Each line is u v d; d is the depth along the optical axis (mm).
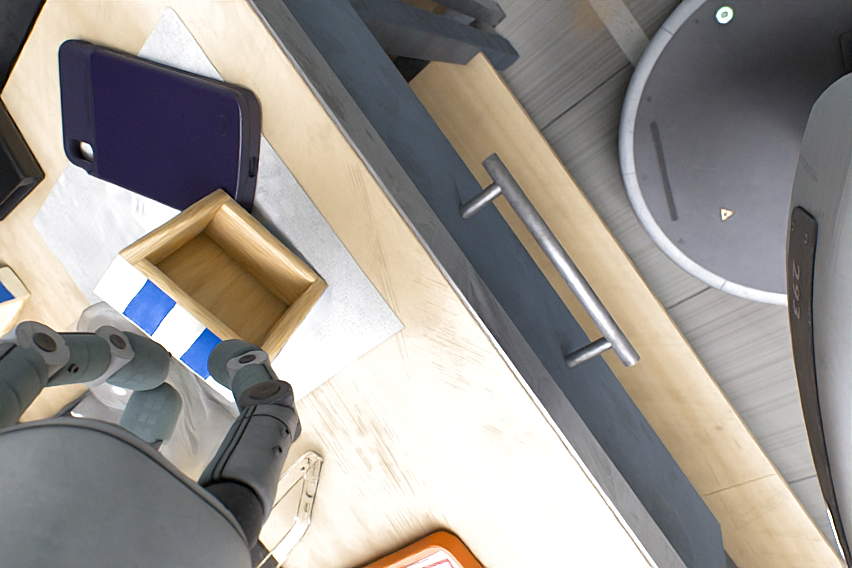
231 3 277
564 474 282
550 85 1052
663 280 1077
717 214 787
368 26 517
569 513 288
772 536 881
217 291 279
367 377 316
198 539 89
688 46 739
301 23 338
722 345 1069
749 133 741
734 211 777
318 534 376
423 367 298
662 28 750
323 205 292
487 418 291
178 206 311
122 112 306
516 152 861
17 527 72
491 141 872
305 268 299
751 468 861
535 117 1082
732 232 786
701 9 721
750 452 854
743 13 704
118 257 221
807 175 197
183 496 92
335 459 347
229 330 237
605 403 383
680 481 415
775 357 1036
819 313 178
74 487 79
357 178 279
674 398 878
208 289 276
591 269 869
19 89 362
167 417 176
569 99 1046
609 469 296
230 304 280
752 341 1045
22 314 443
